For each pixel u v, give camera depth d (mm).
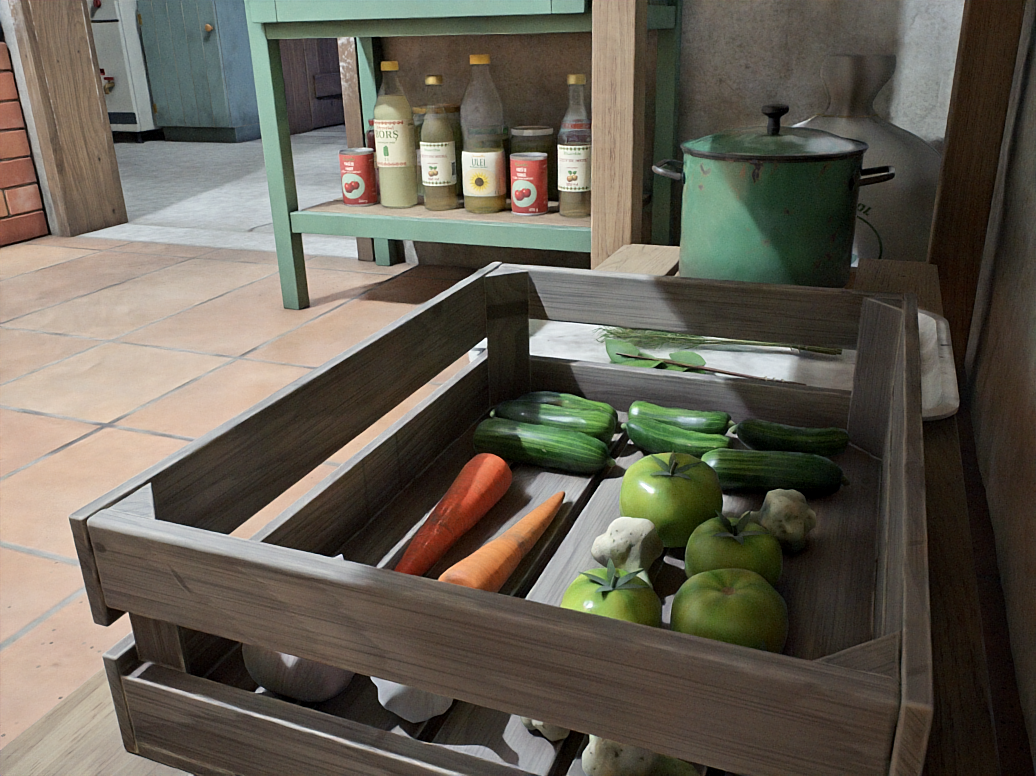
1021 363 949
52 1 2418
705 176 1090
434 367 674
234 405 1378
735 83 1771
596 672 305
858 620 496
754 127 1139
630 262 1288
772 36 1717
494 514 614
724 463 624
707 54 1773
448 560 562
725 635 435
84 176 2581
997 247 1248
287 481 515
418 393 1406
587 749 385
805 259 1077
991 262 1284
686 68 1797
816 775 287
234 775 405
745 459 622
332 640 348
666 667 294
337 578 336
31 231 2538
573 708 315
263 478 493
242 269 2171
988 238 1369
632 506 560
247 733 389
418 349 647
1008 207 1176
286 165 1744
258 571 350
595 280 736
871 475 653
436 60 1985
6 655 832
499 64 1932
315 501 544
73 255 2353
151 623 406
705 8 1742
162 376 1503
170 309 1869
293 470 519
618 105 1321
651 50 1807
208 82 4561
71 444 1262
